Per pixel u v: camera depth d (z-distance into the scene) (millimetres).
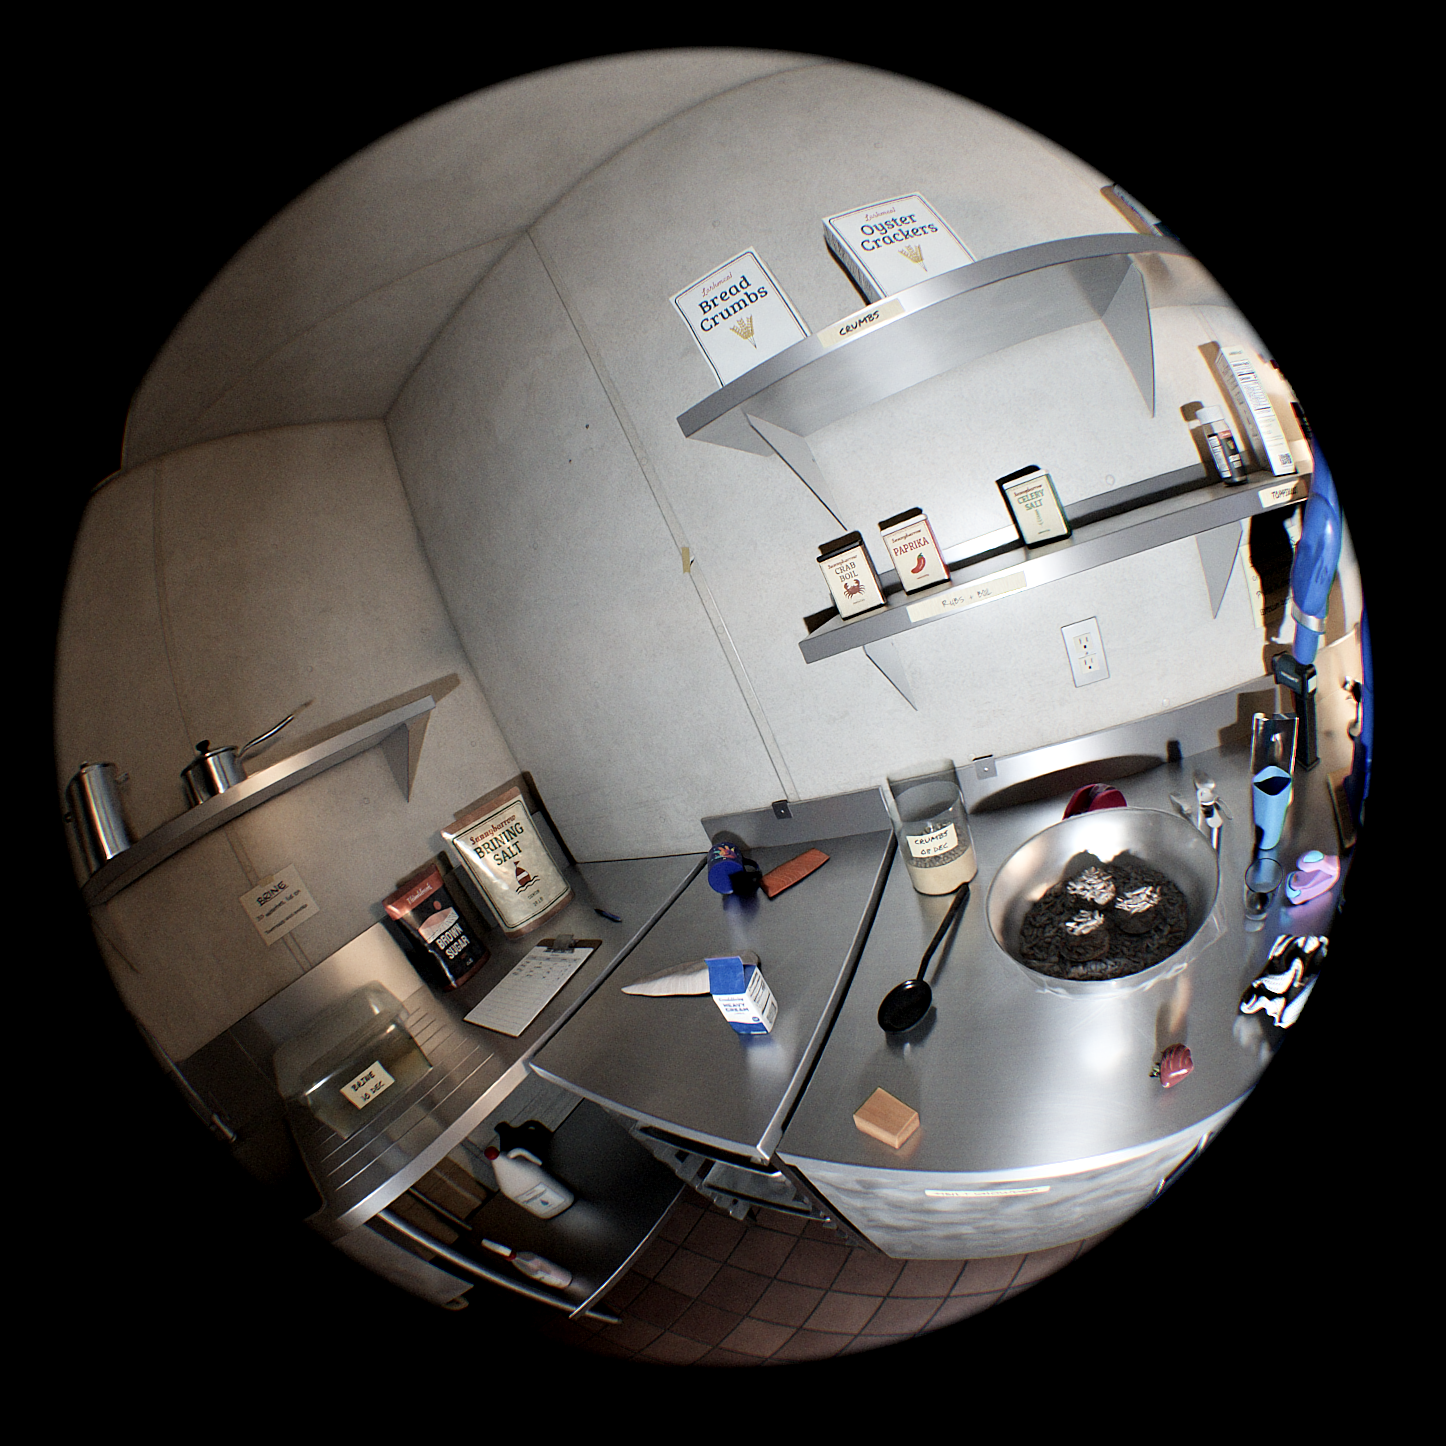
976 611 776
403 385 1257
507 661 1417
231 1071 512
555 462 1082
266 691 955
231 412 770
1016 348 567
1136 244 204
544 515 1155
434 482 1325
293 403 964
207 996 572
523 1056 704
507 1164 823
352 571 1228
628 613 1136
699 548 990
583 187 736
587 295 871
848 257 479
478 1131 1009
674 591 1056
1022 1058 370
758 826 1153
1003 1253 361
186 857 662
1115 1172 199
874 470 773
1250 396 250
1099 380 515
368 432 1311
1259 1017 170
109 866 334
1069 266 298
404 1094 632
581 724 1348
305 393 965
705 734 1152
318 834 997
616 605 1144
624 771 1330
